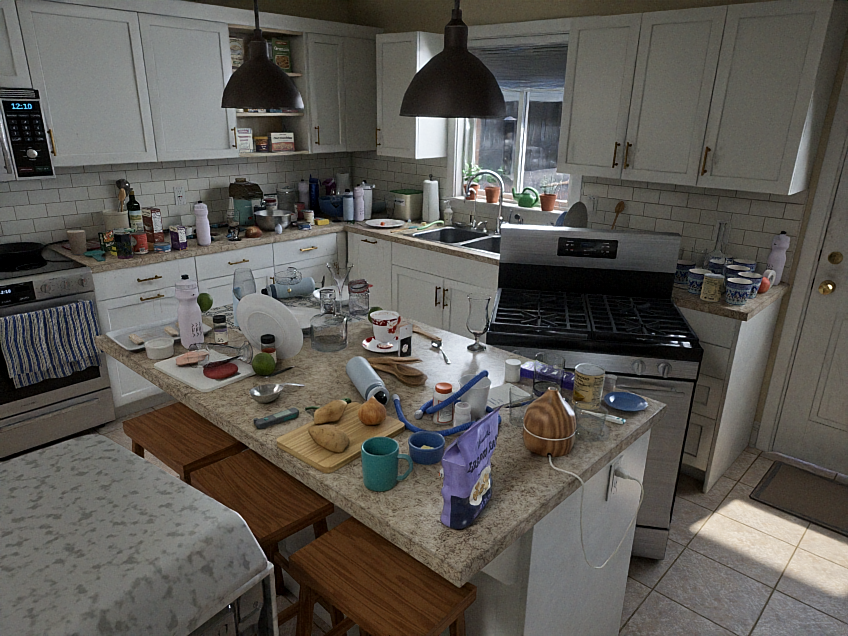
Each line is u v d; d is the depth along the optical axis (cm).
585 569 170.7
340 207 445.0
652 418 173.4
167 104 351.1
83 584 102.5
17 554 109.0
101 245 339.6
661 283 270.5
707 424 285.4
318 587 151.8
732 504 287.1
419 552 121.6
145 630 100.6
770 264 298.6
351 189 504.9
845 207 283.1
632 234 265.4
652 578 241.3
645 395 225.0
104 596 100.3
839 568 249.6
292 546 223.9
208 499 124.2
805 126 260.0
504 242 276.5
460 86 136.3
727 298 271.8
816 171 286.9
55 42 305.5
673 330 236.7
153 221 357.2
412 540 122.5
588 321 233.2
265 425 162.4
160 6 332.7
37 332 291.6
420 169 450.0
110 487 127.6
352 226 423.0
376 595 147.9
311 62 411.8
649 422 172.4
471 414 165.9
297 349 199.5
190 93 359.0
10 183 332.4
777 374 317.7
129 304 331.4
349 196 431.2
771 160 270.0
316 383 188.7
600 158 322.2
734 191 311.3
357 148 458.4
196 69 358.2
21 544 111.4
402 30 431.5
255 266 382.9
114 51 325.1
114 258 327.4
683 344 223.0
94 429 340.4
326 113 431.3
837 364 300.5
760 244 309.1
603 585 185.5
